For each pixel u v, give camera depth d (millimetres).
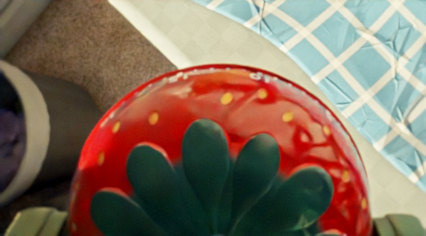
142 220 127
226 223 128
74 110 1267
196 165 125
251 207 127
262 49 412
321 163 131
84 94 1360
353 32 400
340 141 137
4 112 1267
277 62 409
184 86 135
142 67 1372
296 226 127
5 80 1294
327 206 129
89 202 131
